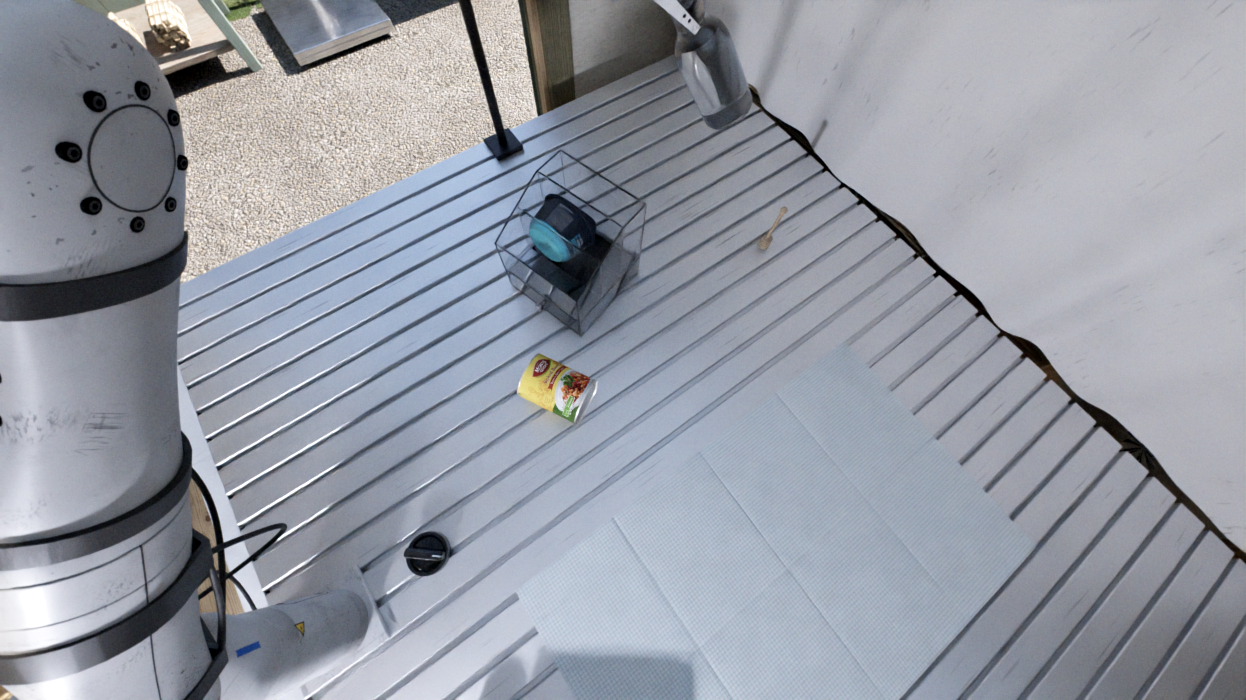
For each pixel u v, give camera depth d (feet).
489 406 2.332
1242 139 1.545
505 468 2.211
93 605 0.706
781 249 2.771
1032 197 2.168
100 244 0.512
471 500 2.150
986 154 2.269
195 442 2.203
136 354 0.614
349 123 6.097
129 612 0.763
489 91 2.574
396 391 2.334
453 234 2.713
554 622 1.972
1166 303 1.989
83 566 0.666
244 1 6.937
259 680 1.311
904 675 1.949
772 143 3.103
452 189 2.840
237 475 2.145
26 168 0.428
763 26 2.945
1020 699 1.953
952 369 2.514
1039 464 2.329
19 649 0.678
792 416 2.371
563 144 3.040
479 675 1.920
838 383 2.452
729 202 2.942
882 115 2.533
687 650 1.953
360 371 2.366
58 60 0.427
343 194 5.647
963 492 2.258
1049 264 2.270
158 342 0.649
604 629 1.970
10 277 0.456
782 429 2.343
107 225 0.512
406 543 2.102
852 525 2.177
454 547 2.089
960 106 2.220
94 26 0.458
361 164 5.838
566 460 2.238
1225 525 2.209
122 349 0.590
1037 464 2.329
